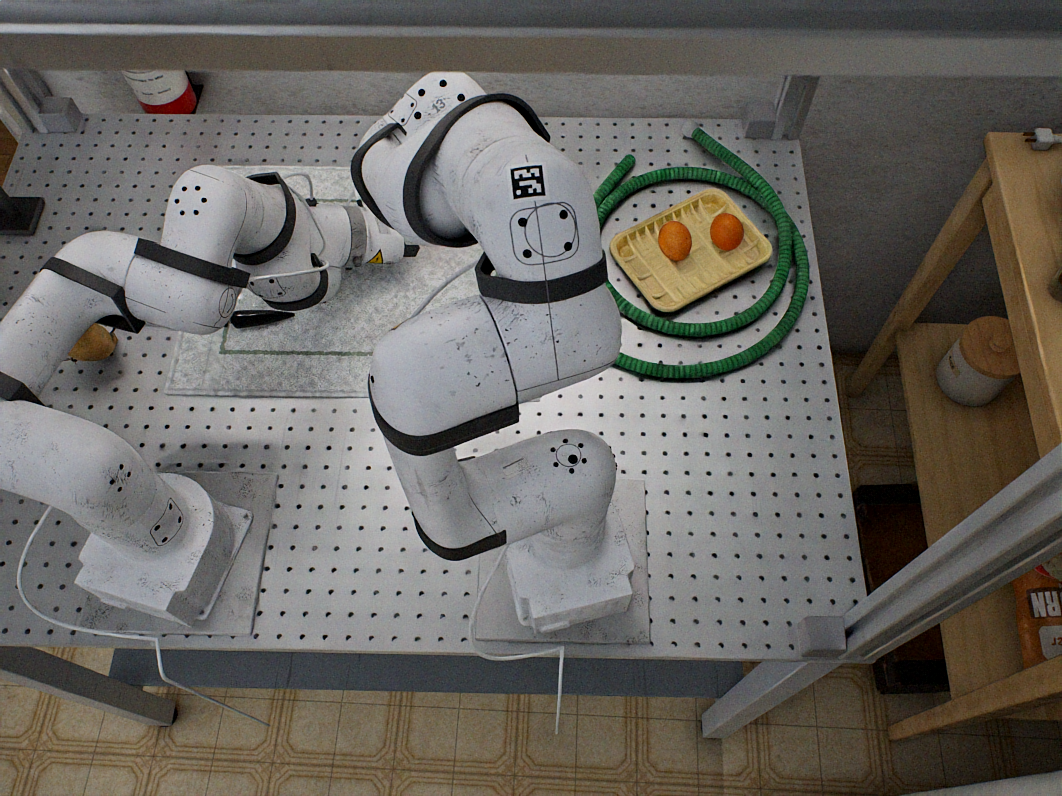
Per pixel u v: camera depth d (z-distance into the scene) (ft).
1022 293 4.045
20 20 0.759
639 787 5.498
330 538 3.319
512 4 0.757
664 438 3.492
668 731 5.645
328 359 3.658
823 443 3.474
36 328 2.695
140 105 4.904
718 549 3.284
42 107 4.175
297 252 3.198
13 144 7.965
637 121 4.252
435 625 3.168
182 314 2.768
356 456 3.471
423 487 2.070
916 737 5.341
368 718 5.700
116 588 2.958
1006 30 0.740
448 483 2.102
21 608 3.212
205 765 5.583
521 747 5.611
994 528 2.074
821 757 5.565
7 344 2.629
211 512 3.077
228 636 3.158
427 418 1.860
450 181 1.946
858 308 6.333
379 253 3.660
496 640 3.124
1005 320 5.345
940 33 0.742
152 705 5.357
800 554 3.272
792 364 3.637
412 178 2.022
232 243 2.824
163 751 5.623
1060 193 4.264
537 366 1.868
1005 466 5.387
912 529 6.215
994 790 2.333
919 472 5.379
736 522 3.331
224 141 4.223
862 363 6.378
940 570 2.359
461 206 1.882
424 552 3.331
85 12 0.762
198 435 3.519
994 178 4.359
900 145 4.886
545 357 1.865
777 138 4.180
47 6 0.766
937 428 5.508
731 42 0.751
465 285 3.817
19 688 5.809
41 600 3.224
